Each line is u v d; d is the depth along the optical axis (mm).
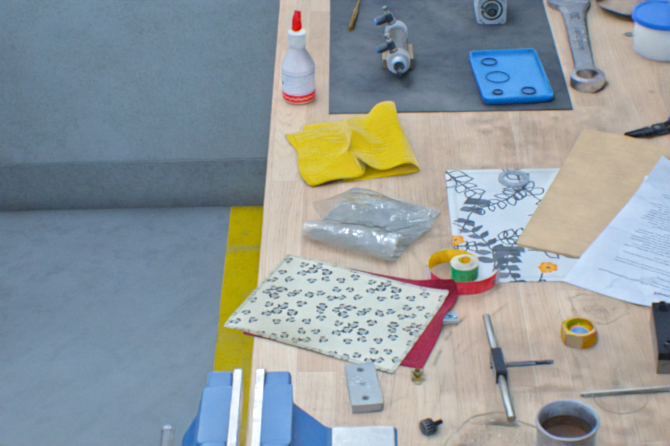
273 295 1772
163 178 3492
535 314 1730
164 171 3483
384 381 1637
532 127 2096
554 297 1757
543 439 1495
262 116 3411
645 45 2256
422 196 1952
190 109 3403
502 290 1772
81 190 3511
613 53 2284
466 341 1692
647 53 2260
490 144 2059
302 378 1645
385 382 1635
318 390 1627
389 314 1734
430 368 1653
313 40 2345
